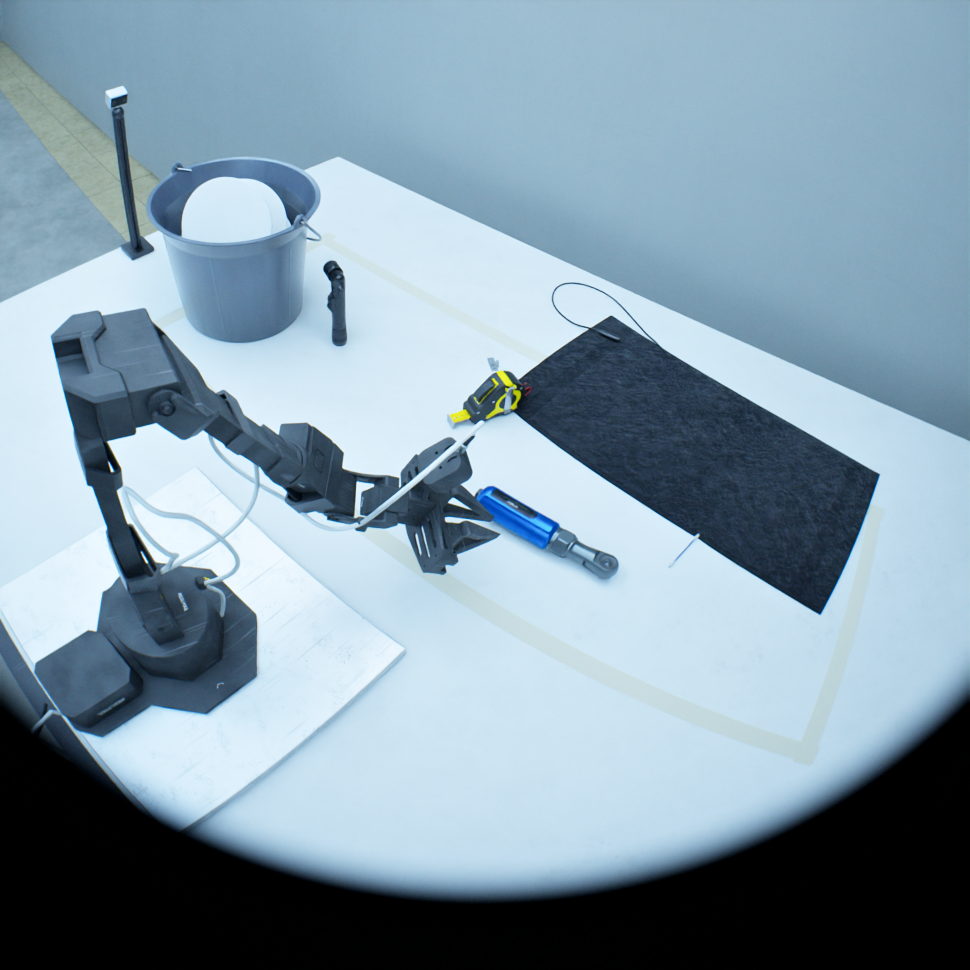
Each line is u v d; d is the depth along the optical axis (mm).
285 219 1070
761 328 1282
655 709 529
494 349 1112
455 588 682
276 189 1157
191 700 451
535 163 1521
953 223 950
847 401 1038
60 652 412
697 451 921
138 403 348
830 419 994
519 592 685
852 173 1064
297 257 1039
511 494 831
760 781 413
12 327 925
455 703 534
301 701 494
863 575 680
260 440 478
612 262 1475
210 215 947
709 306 1349
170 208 1041
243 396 923
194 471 756
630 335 1179
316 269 1258
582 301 1270
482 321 1180
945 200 951
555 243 1560
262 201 964
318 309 1147
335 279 1002
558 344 1143
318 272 1250
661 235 1373
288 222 1121
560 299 1269
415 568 703
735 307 1309
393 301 1200
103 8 2908
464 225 1485
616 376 1072
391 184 1624
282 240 968
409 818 389
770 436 952
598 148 1404
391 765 450
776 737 468
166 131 2734
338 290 1012
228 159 1141
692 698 539
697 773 440
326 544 714
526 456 898
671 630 634
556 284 1314
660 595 685
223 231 952
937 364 1030
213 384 933
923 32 893
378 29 1694
